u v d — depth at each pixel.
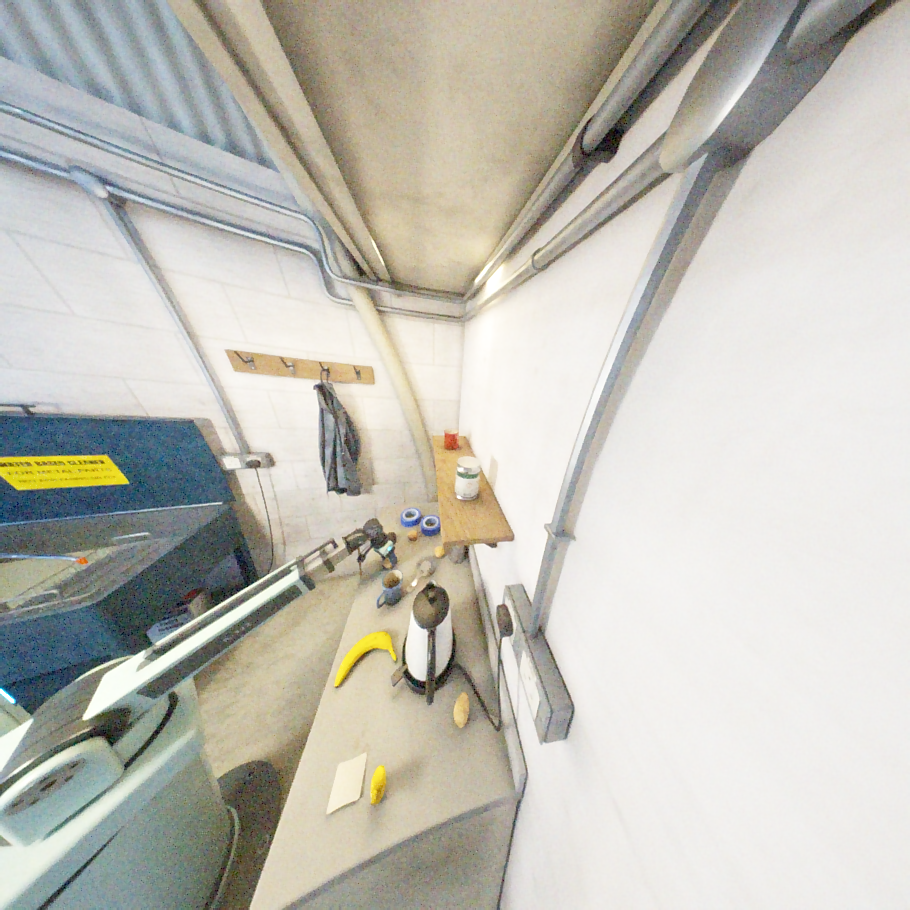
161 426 1.237
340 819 0.600
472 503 0.715
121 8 0.974
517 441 0.580
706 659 0.233
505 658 0.718
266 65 0.373
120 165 0.989
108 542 1.436
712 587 0.221
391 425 1.480
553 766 0.498
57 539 1.391
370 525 0.939
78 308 1.108
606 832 0.382
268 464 1.422
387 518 1.338
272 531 1.657
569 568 0.394
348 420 1.391
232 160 1.001
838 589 0.171
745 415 0.197
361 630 0.856
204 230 1.053
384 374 1.343
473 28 0.301
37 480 1.278
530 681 0.453
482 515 0.667
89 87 1.007
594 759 0.385
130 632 1.113
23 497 1.302
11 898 0.609
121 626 1.086
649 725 0.294
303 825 0.598
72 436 1.216
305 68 0.362
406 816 0.602
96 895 0.703
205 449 1.309
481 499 0.738
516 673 0.642
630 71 0.265
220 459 1.358
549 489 0.439
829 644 0.177
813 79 0.193
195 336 1.170
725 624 0.217
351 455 1.425
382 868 0.616
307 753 0.662
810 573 0.178
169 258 1.072
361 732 0.682
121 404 1.245
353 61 0.342
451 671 0.776
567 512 0.356
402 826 0.594
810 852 0.205
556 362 0.418
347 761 0.650
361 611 0.906
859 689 0.172
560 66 0.324
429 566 1.063
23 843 0.625
